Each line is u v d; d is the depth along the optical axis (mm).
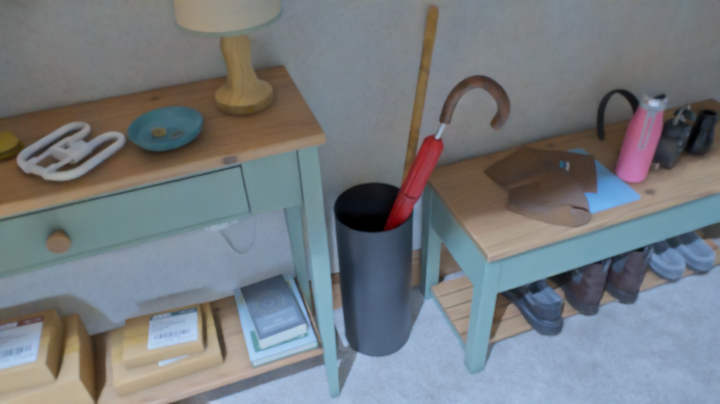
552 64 1454
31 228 886
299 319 1332
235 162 931
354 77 1274
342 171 1419
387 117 1370
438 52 1313
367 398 1461
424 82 1197
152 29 1064
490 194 1359
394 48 1267
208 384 1270
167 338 1272
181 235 1362
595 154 1473
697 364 1506
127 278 1381
